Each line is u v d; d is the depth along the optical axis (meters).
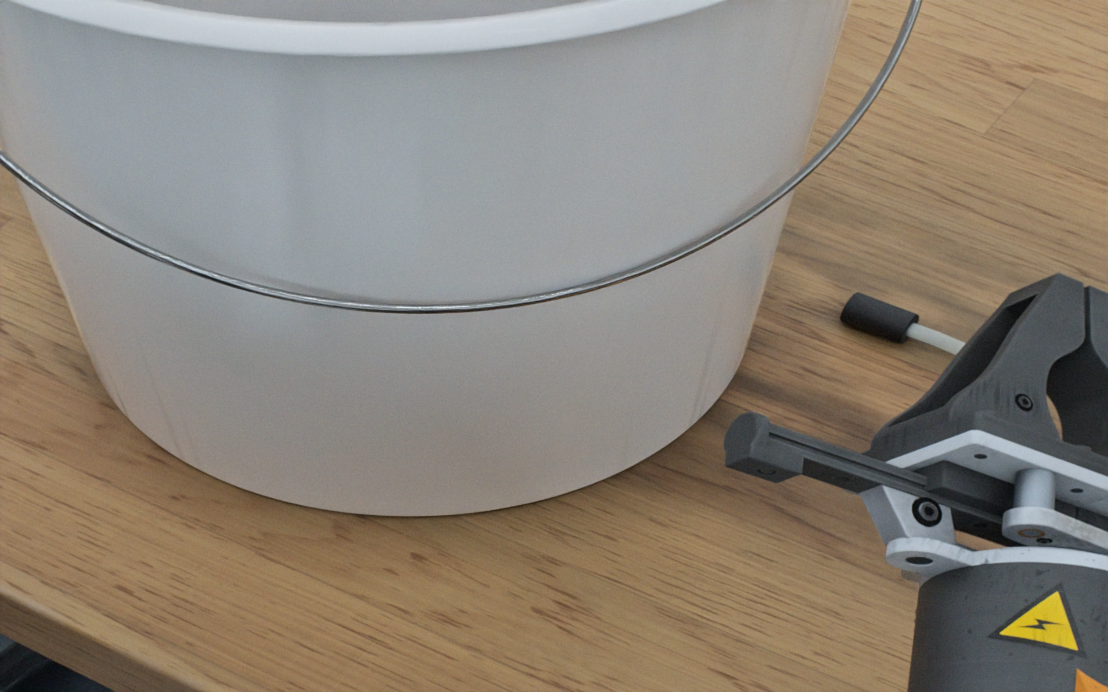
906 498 0.530
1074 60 0.885
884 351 0.775
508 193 0.571
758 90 0.586
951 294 0.794
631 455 0.728
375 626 0.694
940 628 0.527
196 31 0.501
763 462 0.513
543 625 0.695
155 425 0.725
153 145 0.565
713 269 0.656
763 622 0.696
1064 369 0.583
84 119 0.570
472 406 0.662
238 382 0.662
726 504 0.728
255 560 0.711
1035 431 0.534
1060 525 0.524
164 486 0.731
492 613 0.698
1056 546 0.533
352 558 0.712
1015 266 0.804
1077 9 0.908
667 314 0.659
